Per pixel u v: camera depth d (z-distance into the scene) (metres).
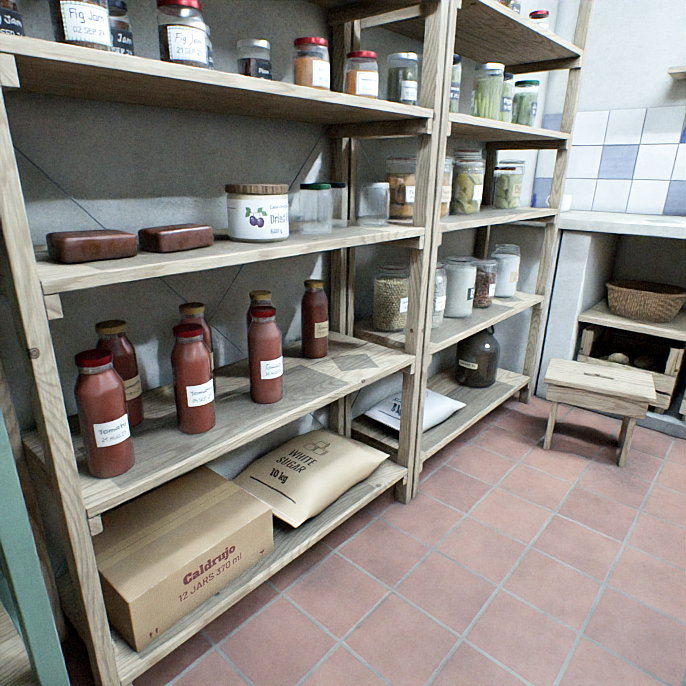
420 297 1.338
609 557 1.369
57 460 0.701
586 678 1.041
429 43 1.145
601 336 2.417
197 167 1.134
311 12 1.268
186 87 0.771
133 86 0.768
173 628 0.986
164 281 1.119
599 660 1.080
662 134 2.154
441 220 1.462
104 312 1.053
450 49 1.167
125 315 1.089
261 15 1.163
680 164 2.137
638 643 1.120
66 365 1.020
